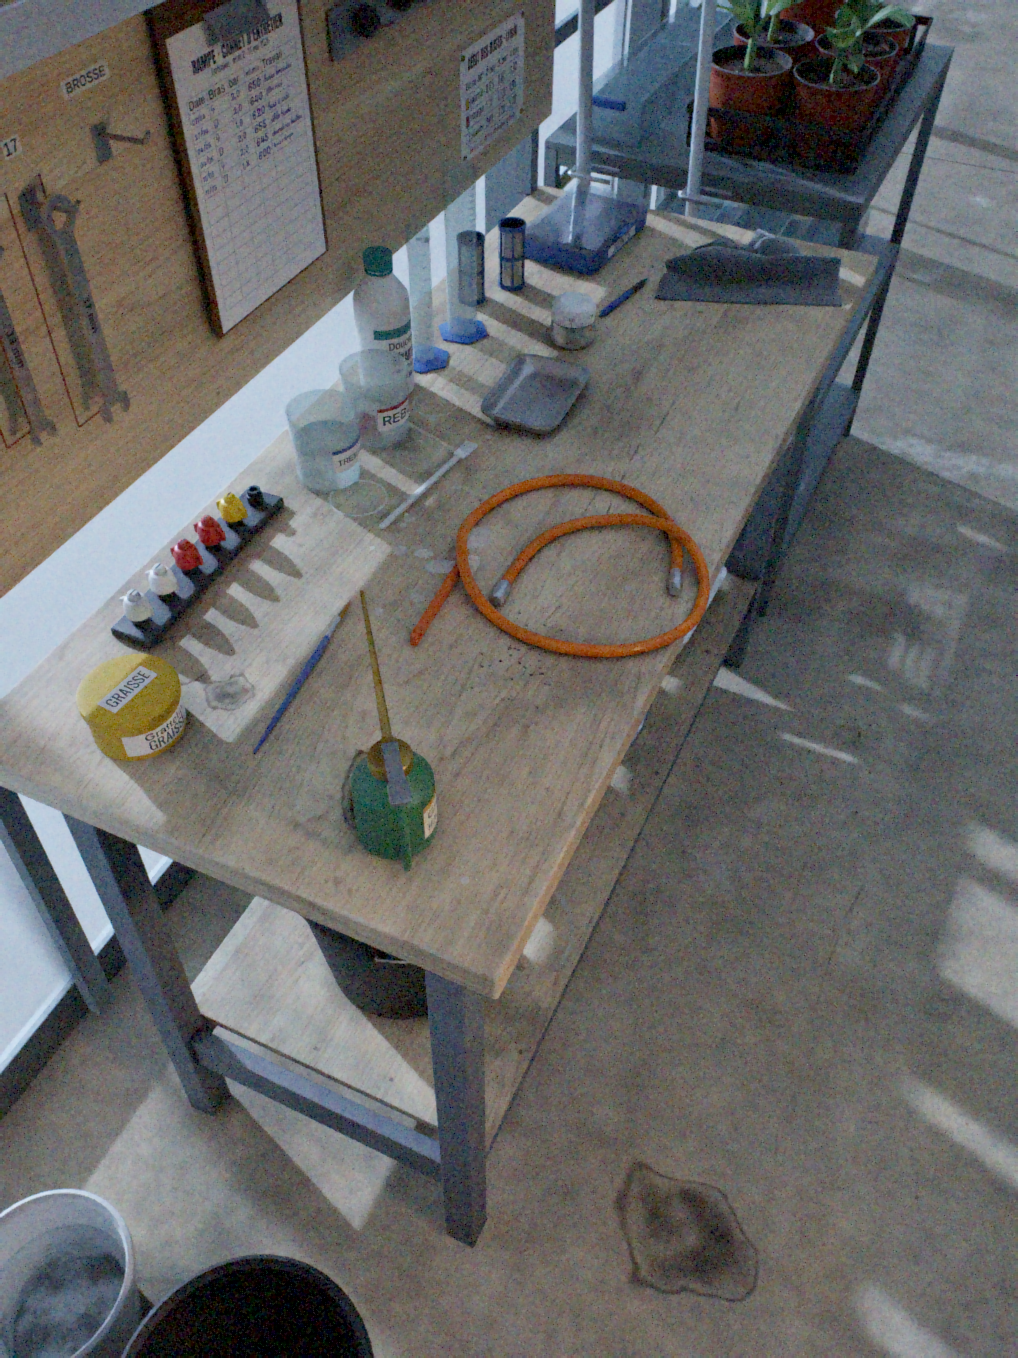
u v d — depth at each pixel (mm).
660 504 1407
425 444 1486
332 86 1330
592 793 1103
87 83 1004
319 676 1204
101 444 1161
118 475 1200
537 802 1094
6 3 755
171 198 1143
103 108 1029
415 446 1483
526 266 1811
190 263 1199
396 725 1159
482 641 1242
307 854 1051
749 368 1617
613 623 1263
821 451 2740
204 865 1066
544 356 1592
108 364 1083
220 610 1270
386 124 1460
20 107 949
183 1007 1566
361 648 1232
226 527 1349
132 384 1176
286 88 1229
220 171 1173
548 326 1689
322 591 1293
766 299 1740
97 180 1048
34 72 951
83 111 1009
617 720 1166
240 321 1282
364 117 1409
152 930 1424
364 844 1049
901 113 2132
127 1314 1485
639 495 1398
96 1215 1526
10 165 957
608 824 1858
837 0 2218
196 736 1146
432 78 1527
